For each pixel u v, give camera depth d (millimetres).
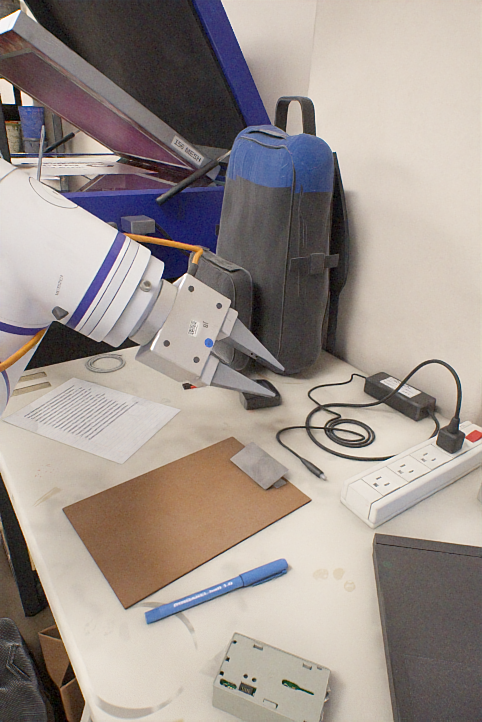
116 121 1153
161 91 1313
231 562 502
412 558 494
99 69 1517
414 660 400
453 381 756
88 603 453
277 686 369
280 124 811
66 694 815
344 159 834
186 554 505
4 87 3338
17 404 745
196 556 503
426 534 549
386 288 822
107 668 402
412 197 742
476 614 441
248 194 786
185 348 462
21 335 429
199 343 470
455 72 647
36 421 707
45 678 1100
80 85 1003
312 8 1024
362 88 772
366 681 402
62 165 1368
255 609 456
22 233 383
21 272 394
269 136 761
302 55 1075
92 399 767
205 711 376
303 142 690
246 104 1011
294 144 695
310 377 867
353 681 402
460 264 702
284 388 828
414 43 685
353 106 794
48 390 786
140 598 457
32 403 749
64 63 941
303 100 736
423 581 470
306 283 761
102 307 417
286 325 791
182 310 466
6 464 621
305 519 561
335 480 624
